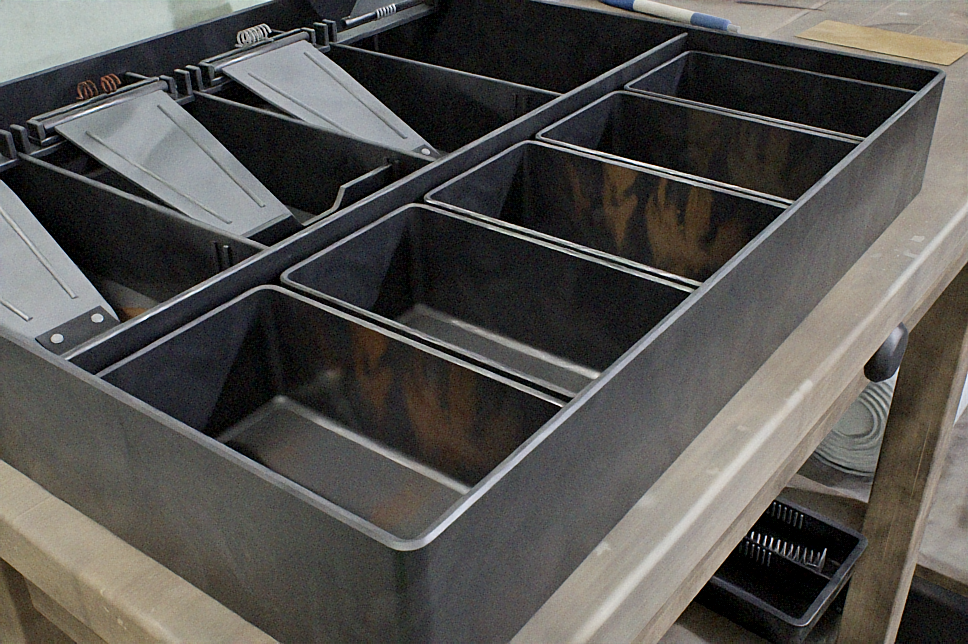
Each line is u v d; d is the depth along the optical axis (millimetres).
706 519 311
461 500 222
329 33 544
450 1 597
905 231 451
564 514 263
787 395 351
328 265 344
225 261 364
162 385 301
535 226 434
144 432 256
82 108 441
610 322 339
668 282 320
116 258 409
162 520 272
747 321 334
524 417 277
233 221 419
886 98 468
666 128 460
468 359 289
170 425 247
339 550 224
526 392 273
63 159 495
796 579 874
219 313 311
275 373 337
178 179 428
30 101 473
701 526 309
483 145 403
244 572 256
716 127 445
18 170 426
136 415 255
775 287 346
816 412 372
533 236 350
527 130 425
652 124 463
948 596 1228
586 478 267
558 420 245
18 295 363
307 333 320
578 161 408
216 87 491
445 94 510
